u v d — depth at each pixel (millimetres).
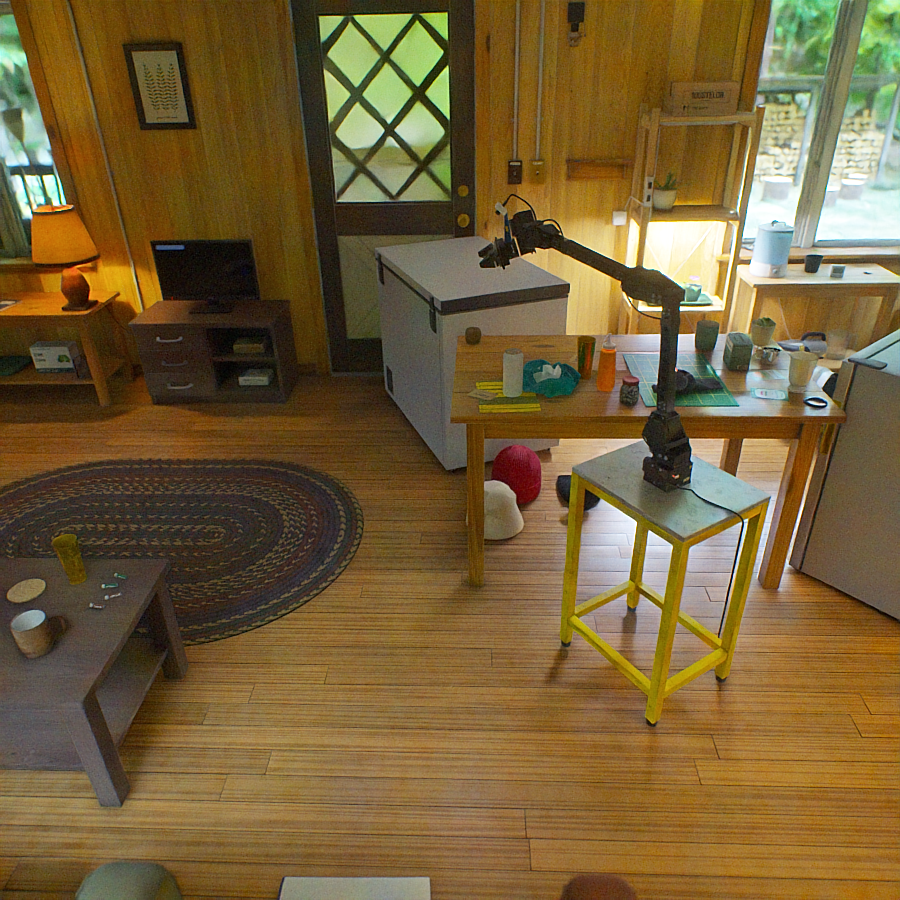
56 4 3551
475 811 1905
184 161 3891
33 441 3792
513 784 1972
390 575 2765
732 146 3690
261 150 3848
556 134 3750
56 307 3971
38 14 3575
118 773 1920
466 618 2548
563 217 3956
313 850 1822
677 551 1812
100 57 3659
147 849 1833
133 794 1971
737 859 1778
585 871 1760
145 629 2525
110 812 1925
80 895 1158
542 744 2083
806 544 2672
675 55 3550
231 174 3915
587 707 2195
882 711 2157
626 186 3862
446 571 2779
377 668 2351
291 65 3628
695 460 2102
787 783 1956
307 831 1867
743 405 2320
